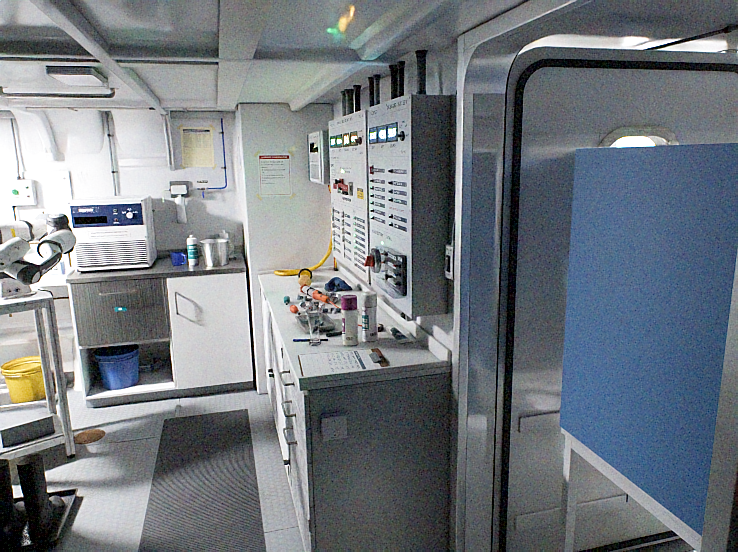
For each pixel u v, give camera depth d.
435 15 1.292
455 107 1.793
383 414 1.955
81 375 3.590
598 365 1.500
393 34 1.497
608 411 1.473
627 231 1.355
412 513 2.070
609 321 1.443
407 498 2.051
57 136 3.758
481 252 1.772
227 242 3.750
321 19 1.430
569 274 1.598
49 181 3.807
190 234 4.137
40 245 2.669
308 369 1.969
